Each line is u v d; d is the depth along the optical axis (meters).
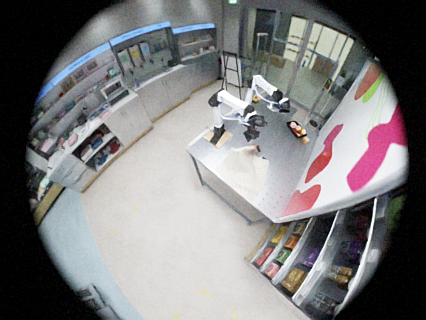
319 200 0.446
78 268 1.053
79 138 1.334
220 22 2.272
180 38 2.024
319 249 0.532
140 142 2.339
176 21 1.665
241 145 1.101
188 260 1.362
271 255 0.891
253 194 0.886
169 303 1.036
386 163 0.161
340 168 0.411
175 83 2.343
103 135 1.840
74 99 1.263
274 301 1.017
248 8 1.721
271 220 0.842
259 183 0.925
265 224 1.569
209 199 1.773
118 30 1.115
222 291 1.149
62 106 1.129
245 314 0.957
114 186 1.872
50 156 1.197
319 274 0.342
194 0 1.456
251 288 1.150
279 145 1.096
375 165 0.204
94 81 1.395
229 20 2.171
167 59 2.211
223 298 1.098
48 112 0.943
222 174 0.970
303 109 2.800
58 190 1.625
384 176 0.156
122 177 1.959
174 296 1.097
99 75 1.403
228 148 1.088
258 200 0.864
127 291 1.049
